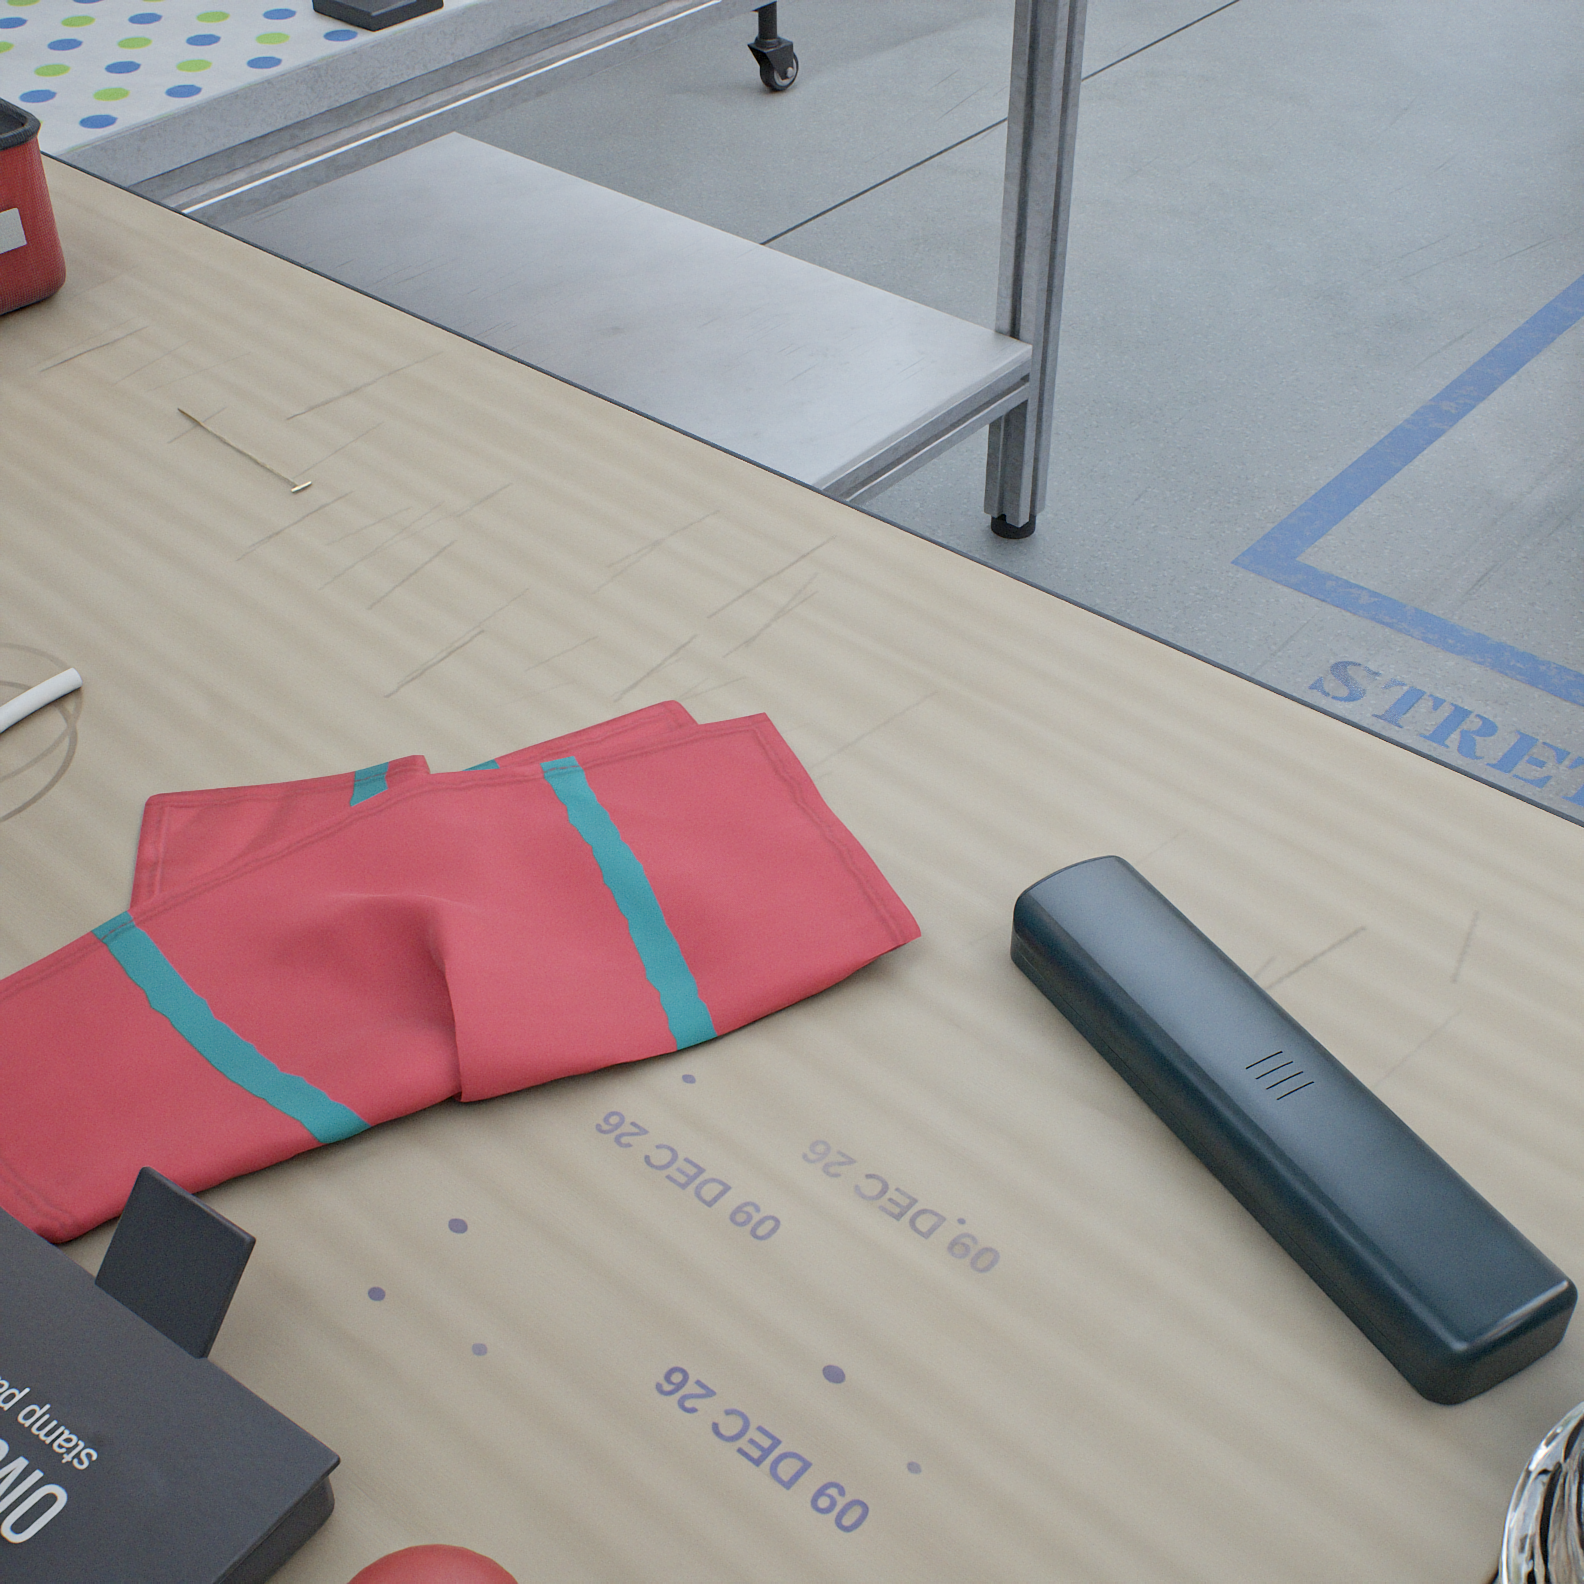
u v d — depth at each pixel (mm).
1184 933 494
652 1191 458
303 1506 385
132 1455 388
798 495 682
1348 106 3171
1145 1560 390
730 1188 458
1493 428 2418
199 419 722
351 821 546
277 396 734
